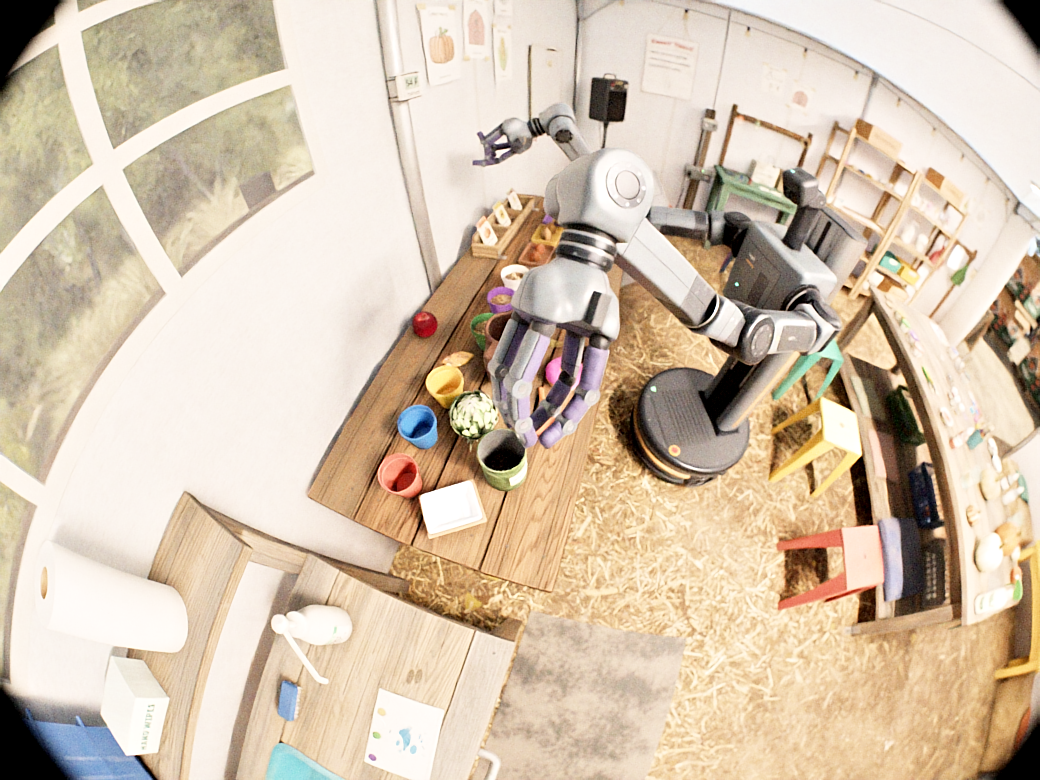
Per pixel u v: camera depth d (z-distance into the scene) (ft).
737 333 1.690
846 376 5.557
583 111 8.353
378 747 1.228
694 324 1.601
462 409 2.281
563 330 3.301
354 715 1.366
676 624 3.766
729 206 9.343
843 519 4.364
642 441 4.888
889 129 4.454
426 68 2.282
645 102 7.561
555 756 2.667
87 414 0.650
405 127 2.263
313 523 2.578
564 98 7.129
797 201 1.919
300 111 1.382
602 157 0.850
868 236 7.367
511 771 2.514
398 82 1.847
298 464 2.333
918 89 2.541
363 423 2.676
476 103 3.358
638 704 3.088
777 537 4.372
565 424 1.184
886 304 4.351
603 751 2.679
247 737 1.006
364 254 2.604
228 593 0.942
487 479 2.308
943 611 1.514
